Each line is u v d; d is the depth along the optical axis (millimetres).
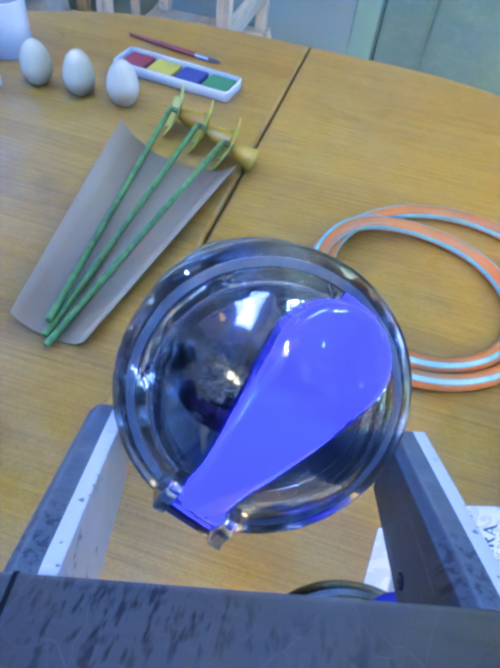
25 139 691
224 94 785
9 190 623
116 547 382
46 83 778
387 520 128
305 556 389
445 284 587
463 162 749
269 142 738
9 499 397
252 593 71
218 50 906
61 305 501
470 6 1372
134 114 753
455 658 66
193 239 597
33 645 62
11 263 549
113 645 63
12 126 707
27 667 60
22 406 446
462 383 484
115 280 543
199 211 629
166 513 400
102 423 124
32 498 399
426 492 112
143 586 70
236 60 888
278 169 698
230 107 789
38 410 445
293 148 734
